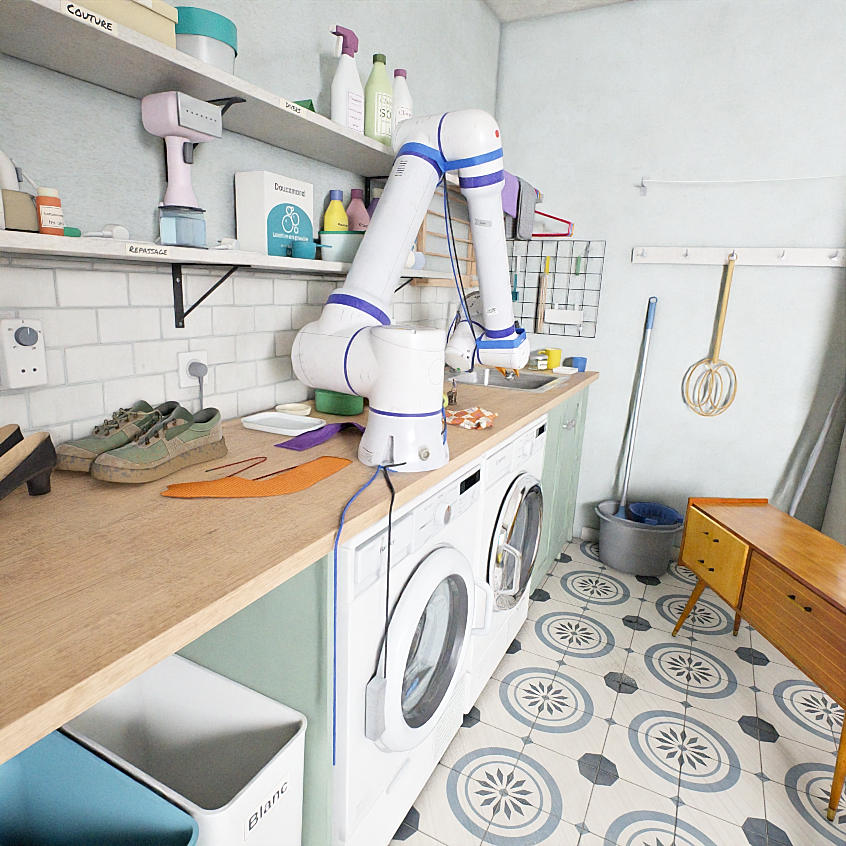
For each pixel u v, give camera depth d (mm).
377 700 1069
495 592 1685
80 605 645
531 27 2638
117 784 895
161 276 1268
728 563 1821
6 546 774
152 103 1028
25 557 747
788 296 2381
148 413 1157
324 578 948
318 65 1620
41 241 809
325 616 965
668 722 1736
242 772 1136
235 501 964
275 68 1478
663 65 2427
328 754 1034
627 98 2513
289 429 1370
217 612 670
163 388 1316
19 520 856
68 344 1108
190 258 1037
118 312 1190
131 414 1150
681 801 1466
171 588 688
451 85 2342
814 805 1471
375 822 1217
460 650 1432
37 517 869
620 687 1881
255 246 1395
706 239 2478
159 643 600
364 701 1086
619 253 2652
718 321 2518
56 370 1095
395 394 1135
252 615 1051
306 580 969
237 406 1536
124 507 920
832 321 2328
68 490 981
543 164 2731
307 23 1557
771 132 2300
